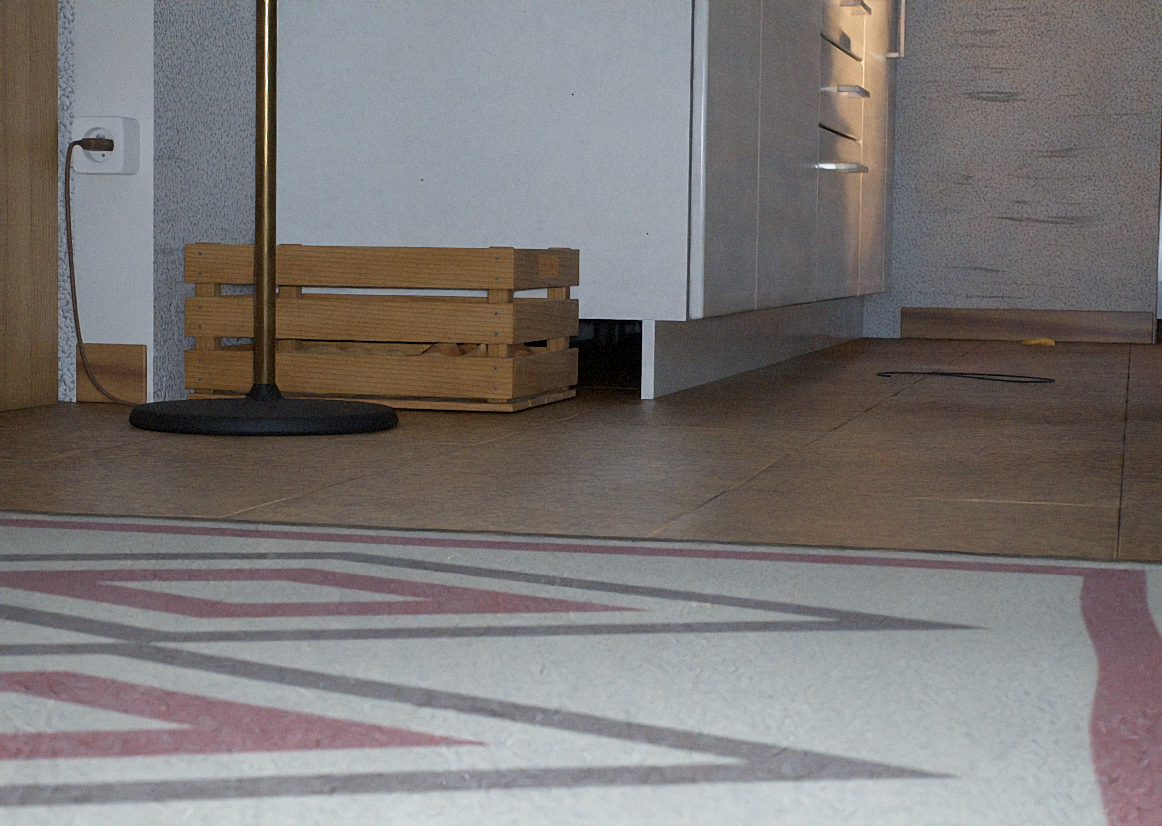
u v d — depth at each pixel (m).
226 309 2.550
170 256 2.592
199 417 2.161
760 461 1.969
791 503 1.646
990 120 4.798
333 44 2.845
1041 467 1.949
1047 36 4.757
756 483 1.781
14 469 1.810
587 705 0.880
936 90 4.822
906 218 4.856
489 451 2.028
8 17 2.404
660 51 2.739
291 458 1.942
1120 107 4.728
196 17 2.643
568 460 1.954
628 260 2.765
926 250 4.849
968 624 1.085
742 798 0.734
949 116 4.819
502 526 1.486
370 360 2.510
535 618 1.085
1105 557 1.382
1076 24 4.740
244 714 0.854
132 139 2.523
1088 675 0.957
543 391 2.600
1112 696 0.913
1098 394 2.993
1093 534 1.494
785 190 3.363
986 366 3.696
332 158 2.855
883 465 1.947
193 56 2.638
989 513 1.604
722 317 3.216
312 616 1.081
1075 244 4.769
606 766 0.776
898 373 3.403
